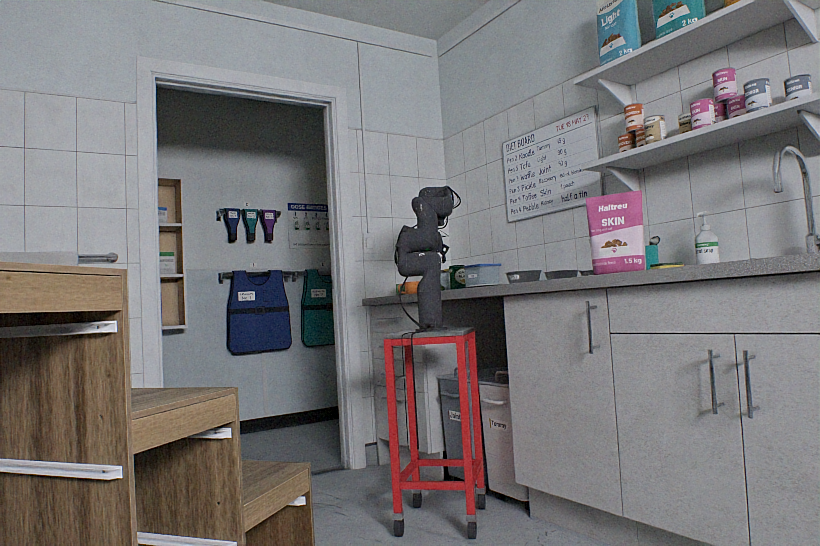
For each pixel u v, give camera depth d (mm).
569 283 1894
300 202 4564
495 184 3164
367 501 2532
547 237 2836
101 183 2554
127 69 2651
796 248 1864
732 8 1783
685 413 1587
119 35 2644
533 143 2886
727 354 1483
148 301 2603
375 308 3131
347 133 3216
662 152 2108
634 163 2263
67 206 2475
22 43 2431
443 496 2540
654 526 1673
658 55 2104
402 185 3395
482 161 3256
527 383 2129
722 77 1949
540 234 2877
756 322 1418
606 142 2520
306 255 4551
